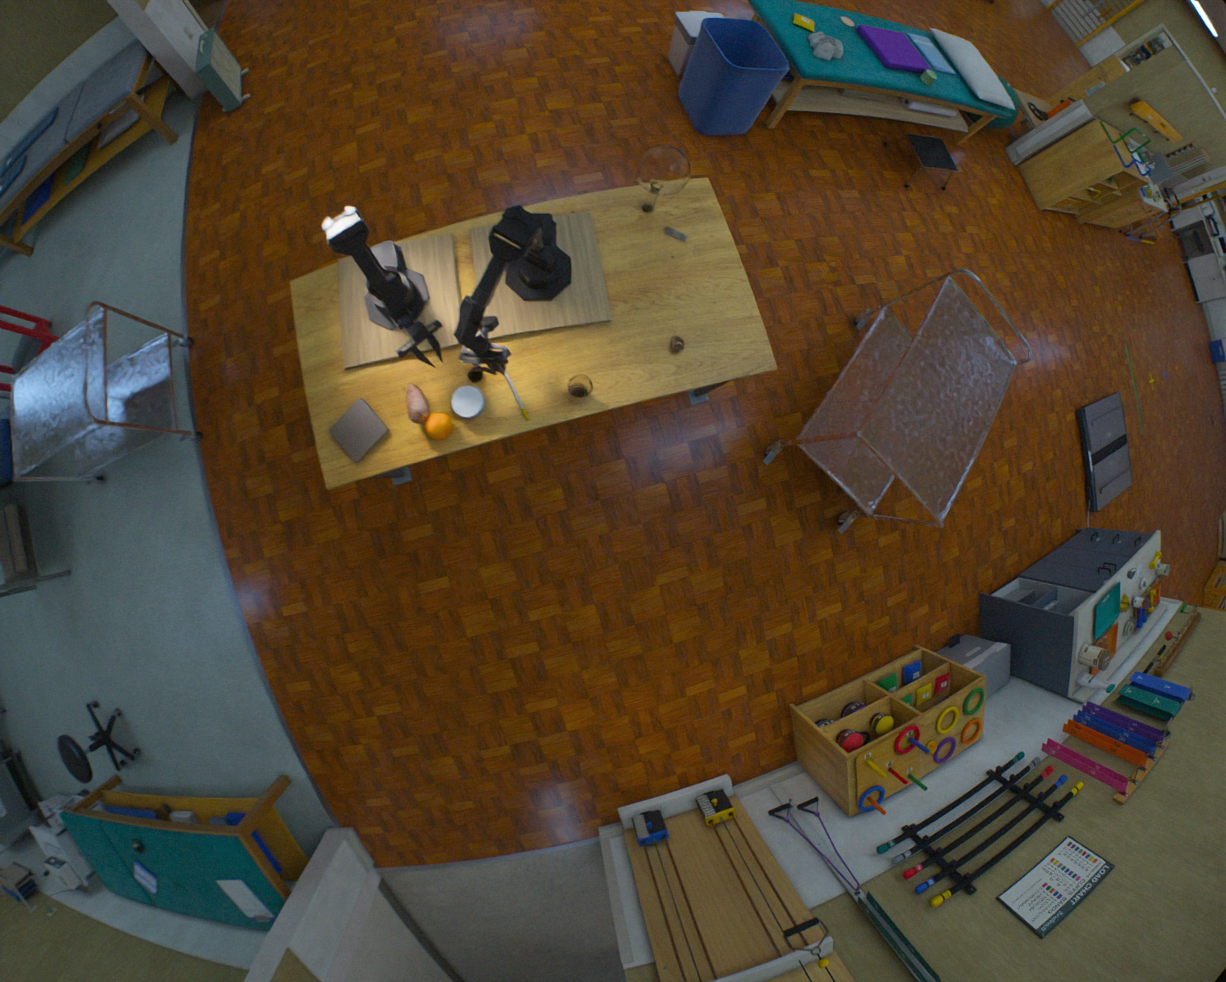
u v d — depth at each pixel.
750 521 2.381
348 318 1.460
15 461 1.313
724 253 1.574
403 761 2.258
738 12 2.339
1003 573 2.552
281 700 2.196
